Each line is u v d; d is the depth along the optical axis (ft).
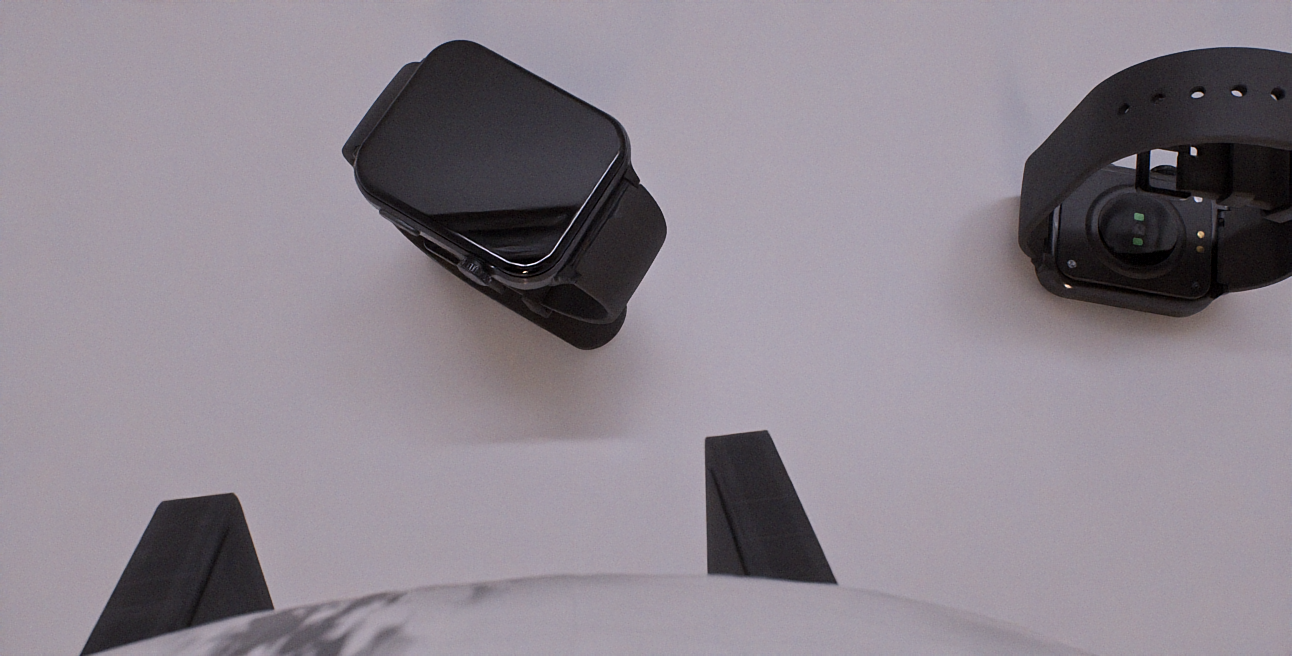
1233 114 0.370
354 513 0.483
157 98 0.542
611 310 0.383
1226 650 0.469
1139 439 0.496
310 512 0.483
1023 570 0.478
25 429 0.493
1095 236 0.501
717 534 0.195
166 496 0.484
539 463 0.490
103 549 0.477
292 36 0.553
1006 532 0.483
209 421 0.494
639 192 0.374
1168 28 0.560
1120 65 0.553
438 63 0.370
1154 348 0.509
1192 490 0.489
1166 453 0.494
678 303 0.513
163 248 0.519
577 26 0.557
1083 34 0.558
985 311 0.513
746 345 0.507
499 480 0.488
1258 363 0.507
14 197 0.526
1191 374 0.505
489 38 0.554
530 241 0.352
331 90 0.545
